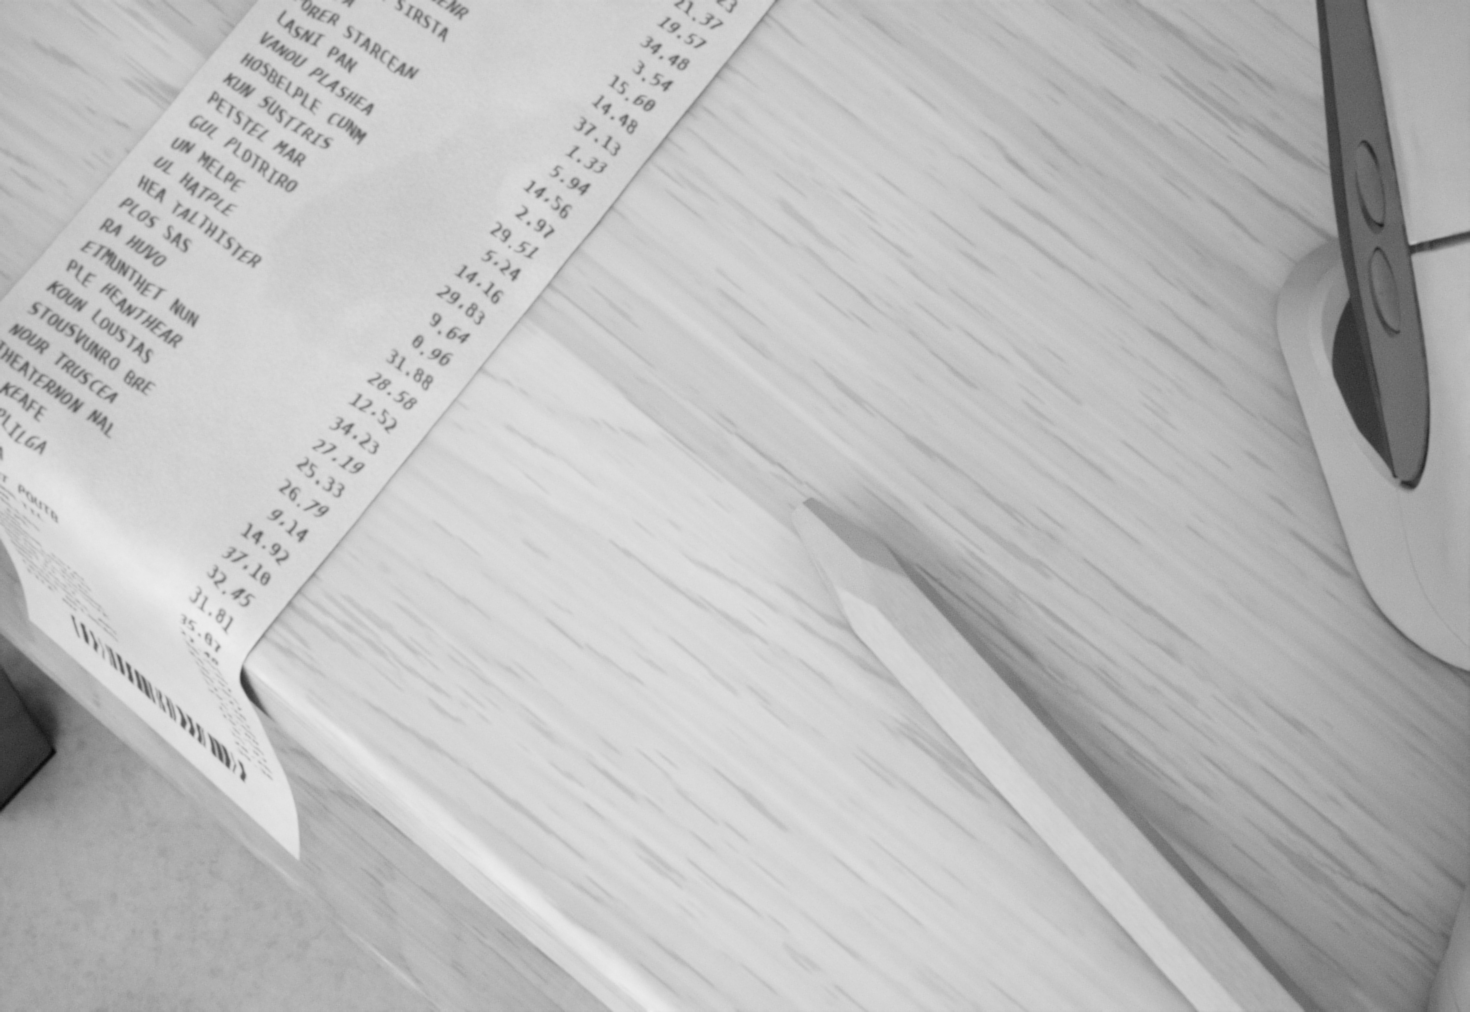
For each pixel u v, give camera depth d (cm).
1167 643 52.0
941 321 53.6
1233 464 52.9
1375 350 49.2
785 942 50.6
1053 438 53.0
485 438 52.9
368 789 52.7
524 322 53.5
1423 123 46.0
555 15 55.0
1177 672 51.9
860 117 54.6
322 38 54.9
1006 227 54.1
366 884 122.3
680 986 50.3
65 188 54.2
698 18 55.0
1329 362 51.8
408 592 52.2
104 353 53.3
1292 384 53.3
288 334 53.4
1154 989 50.4
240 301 53.6
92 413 52.9
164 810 143.7
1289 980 49.7
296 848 59.2
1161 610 52.2
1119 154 54.5
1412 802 51.3
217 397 53.1
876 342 53.5
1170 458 52.9
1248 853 51.0
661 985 50.4
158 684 58.3
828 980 50.4
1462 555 47.9
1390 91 46.3
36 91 54.7
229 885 142.7
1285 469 52.9
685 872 50.9
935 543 52.5
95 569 53.5
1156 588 52.3
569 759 51.4
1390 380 48.8
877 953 50.5
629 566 52.3
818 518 51.7
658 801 51.2
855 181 54.3
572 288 53.7
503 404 53.1
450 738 51.5
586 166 54.3
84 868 142.9
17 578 125.8
